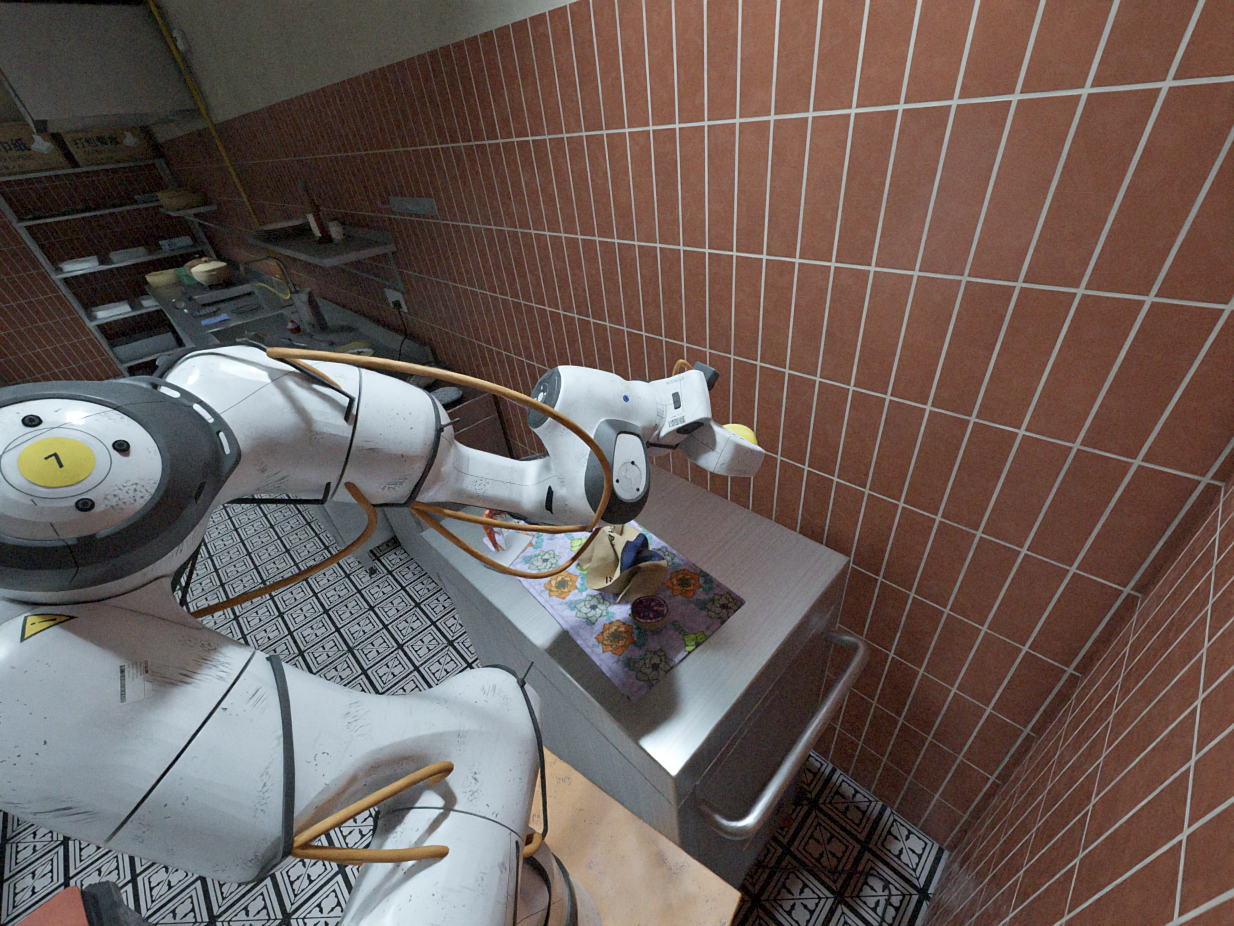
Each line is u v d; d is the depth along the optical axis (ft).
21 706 0.780
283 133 7.592
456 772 1.173
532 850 1.227
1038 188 2.031
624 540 2.749
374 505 1.381
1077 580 2.629
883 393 2.892
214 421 0.977
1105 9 1.706
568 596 2.755
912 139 2.245
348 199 7.032
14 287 14.747
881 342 2.764
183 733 0.868
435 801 1.138
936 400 2.703
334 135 6.384
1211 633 1.518
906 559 3.316
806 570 2.757
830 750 5.017
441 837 1.087
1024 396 2.407
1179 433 2.079
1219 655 1.406
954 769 3.919
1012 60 1.915
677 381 1.930
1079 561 2.579
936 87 2.105
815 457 3.447
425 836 1.086
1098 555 2.504
